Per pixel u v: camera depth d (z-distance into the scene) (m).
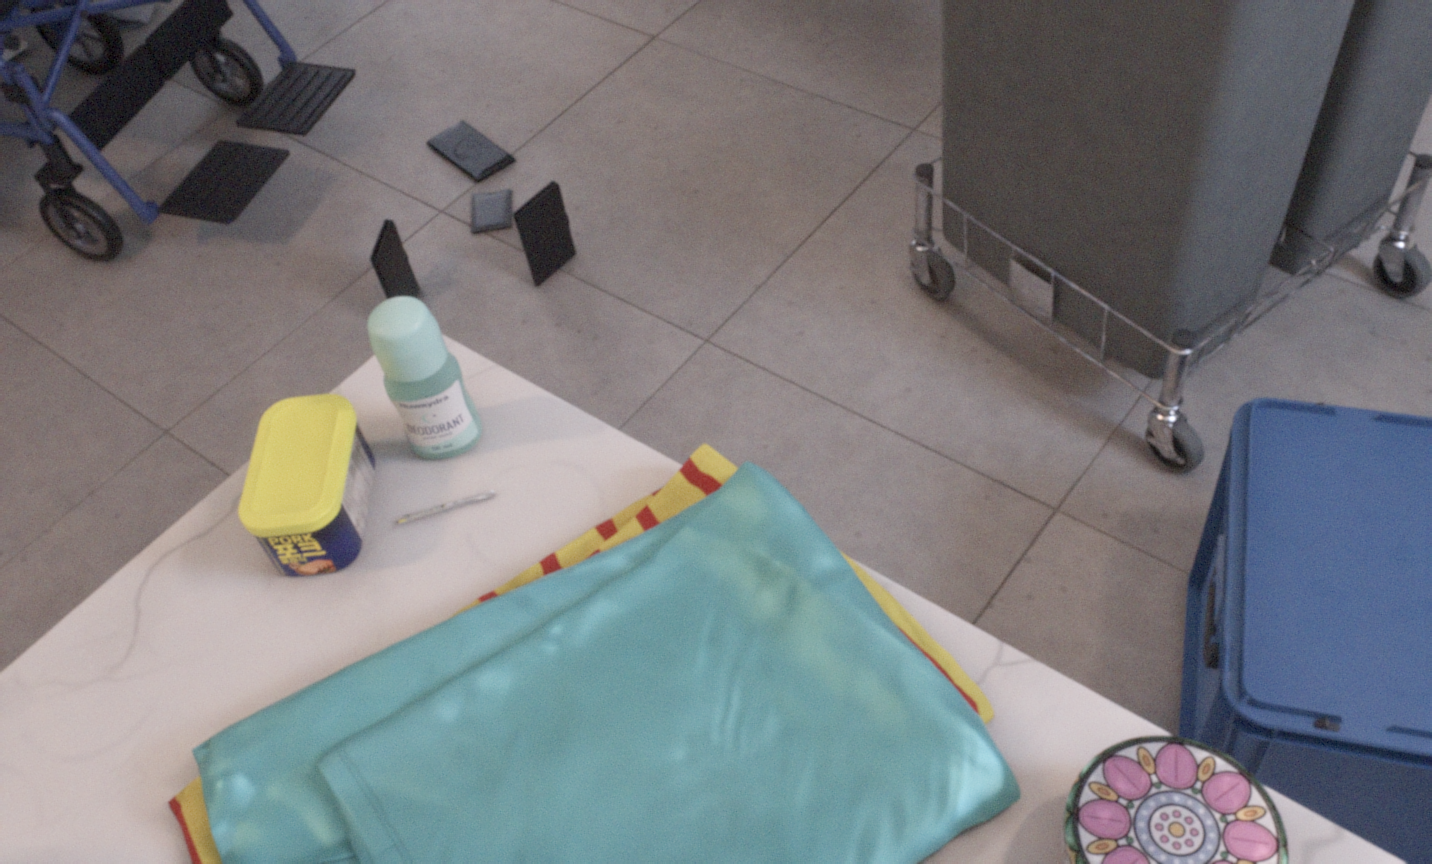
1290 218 1.751
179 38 2.274
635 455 0.766
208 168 2.248
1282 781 1.285
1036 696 0.637
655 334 2.052
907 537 1.747
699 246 2.174
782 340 2.011
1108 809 0.556
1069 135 1.575
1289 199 1.609
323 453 0.726
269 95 2.372
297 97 2.358
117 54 2.659
